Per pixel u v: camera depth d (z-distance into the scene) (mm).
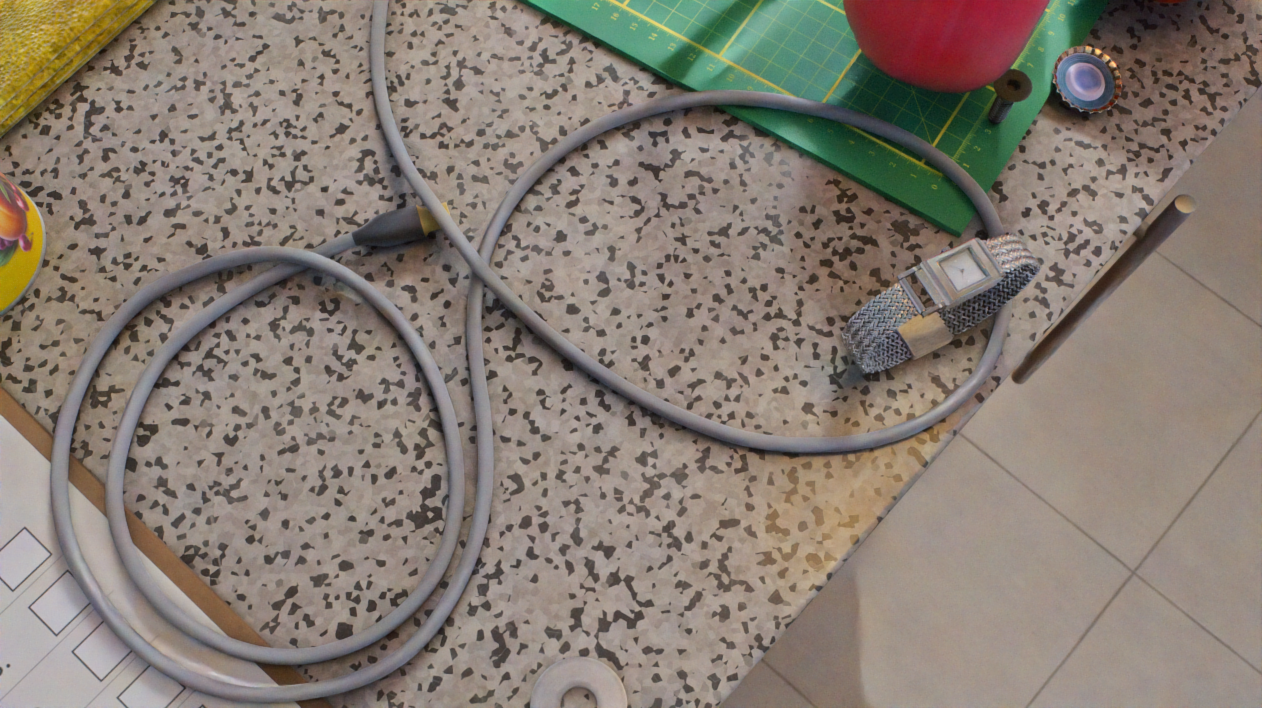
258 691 319
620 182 380
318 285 369
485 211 377
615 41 394
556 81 392
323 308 366
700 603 336
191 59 396
